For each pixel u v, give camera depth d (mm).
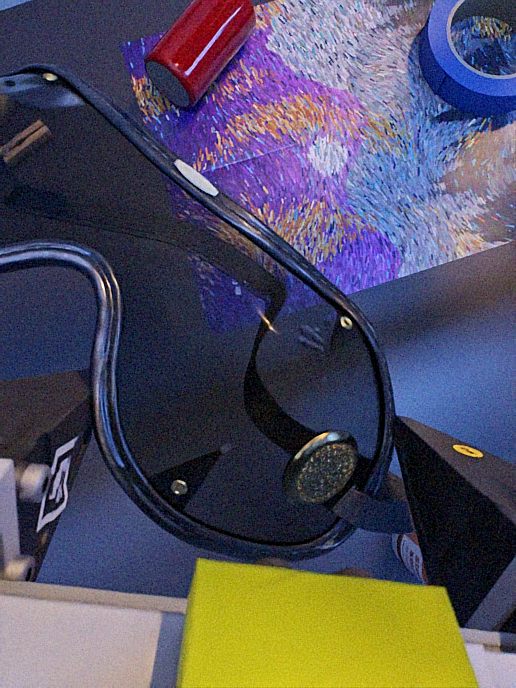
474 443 370
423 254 391
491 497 96
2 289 382
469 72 386
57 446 93
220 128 404
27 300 381
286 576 52
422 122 407
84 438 119
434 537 113
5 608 53
